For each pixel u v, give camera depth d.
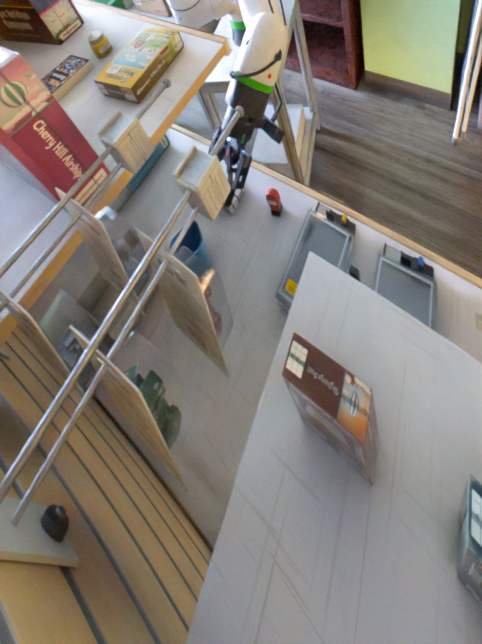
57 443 0.241
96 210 0.482
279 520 0.276
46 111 0.423
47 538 0.239
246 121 0.734
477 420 0.290
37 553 0.223
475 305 0.648
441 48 1.700
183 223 0.854
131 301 0.400
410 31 1.739
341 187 1.675
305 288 0.367
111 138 0.366
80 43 0.774
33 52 0.781
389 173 1.681
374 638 0.245
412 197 1.585
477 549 0.198
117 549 0.307
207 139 1.017
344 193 1.652
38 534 0.236
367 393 0.238
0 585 0.194
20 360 0.524
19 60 0.393
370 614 0.249
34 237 0.317
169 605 0.313
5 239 0.476
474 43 1.377
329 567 0.261
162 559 0.366
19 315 0.320
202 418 0.618
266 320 0.686
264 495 0.285
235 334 0.682
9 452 0.295
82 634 0.212
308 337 0.339
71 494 0.319
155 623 0.277
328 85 2.149
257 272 0.746
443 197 1.563
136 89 0.593
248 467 0.295
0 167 0.565
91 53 0.739
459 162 1.662
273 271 0.741
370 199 1.611
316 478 0.285
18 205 0.508
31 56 0.771
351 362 0.322
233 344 0.673
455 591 0.249
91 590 0.243
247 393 0.624
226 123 0.738
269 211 0.831
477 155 1.672
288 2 1.447
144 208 0.903
